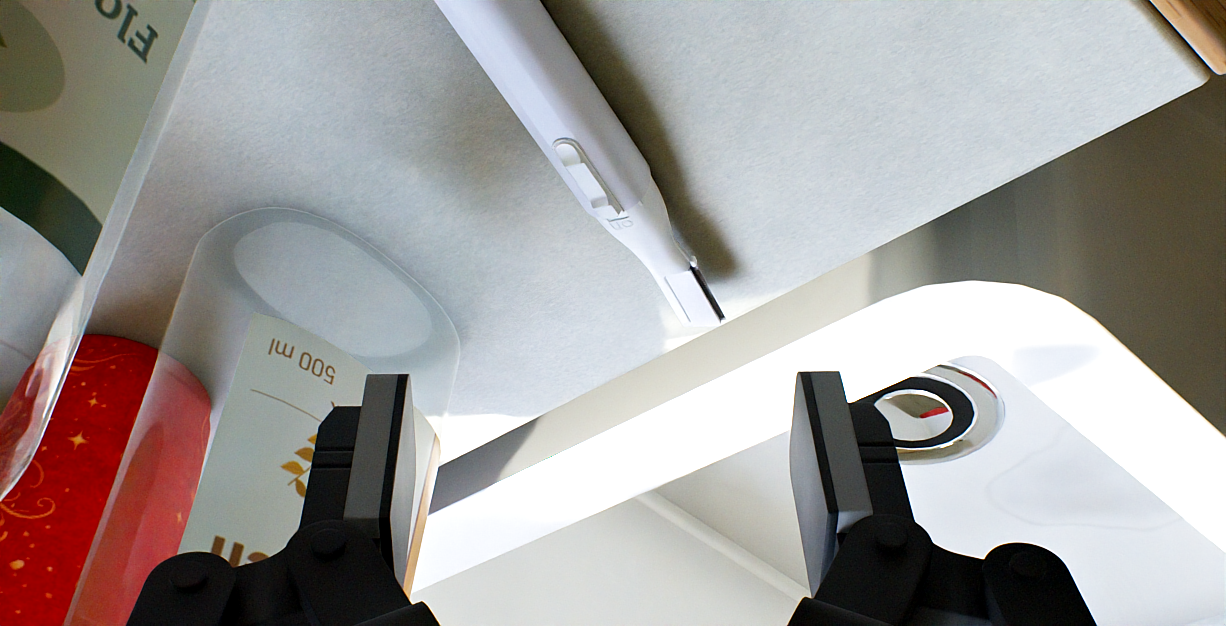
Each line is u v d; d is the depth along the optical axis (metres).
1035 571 0.224
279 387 0.351
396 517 0.244
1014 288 0.378
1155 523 0.867
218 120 0.363
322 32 0.338
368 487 0.240
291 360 0.356
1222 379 0.429
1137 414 0.410
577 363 0.419
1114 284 0.401
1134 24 0.313
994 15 0.315
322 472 0.249
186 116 0.363
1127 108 0.330
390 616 0.211
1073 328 0.386
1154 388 0.401
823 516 0.241
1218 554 0.884
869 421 0.261
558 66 0.323
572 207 0.372
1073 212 0.402
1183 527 0.867
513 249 0.386
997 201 0.394
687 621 0.886
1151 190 0.447
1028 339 0.391
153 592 0.220
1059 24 0.315
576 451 0.451
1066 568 0.227
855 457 0.248
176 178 0.380
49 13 0.241
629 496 0.466
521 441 0.473
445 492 0.489
